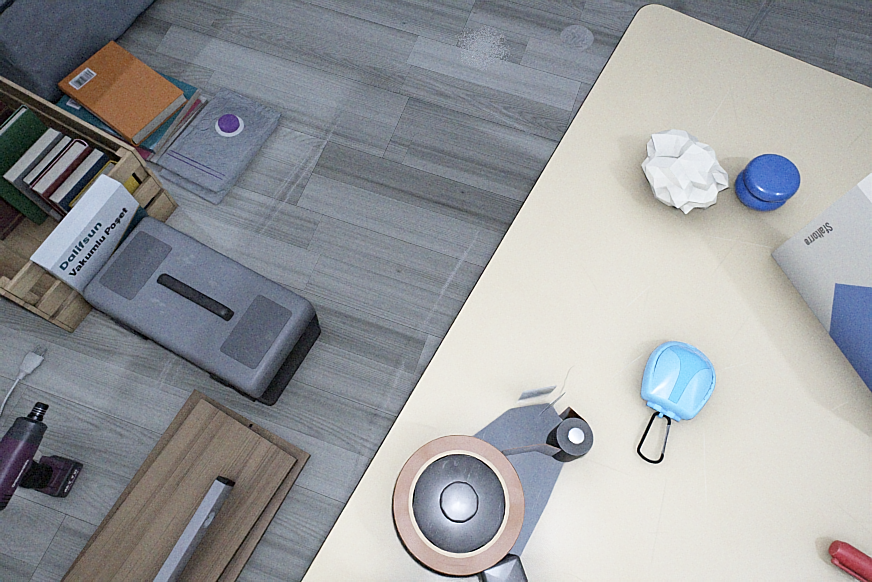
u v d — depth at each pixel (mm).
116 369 1352
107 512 1249
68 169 1270
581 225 669
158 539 1202
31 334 1379
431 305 1410
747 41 759
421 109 1602
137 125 1480
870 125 717
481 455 531
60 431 1305
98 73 1532
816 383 610
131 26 1687
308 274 1435
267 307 1213
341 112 1597
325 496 1262
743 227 670
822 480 578
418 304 1411
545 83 1634
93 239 1209
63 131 1426
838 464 583
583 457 582
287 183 1521
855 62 1662
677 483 575
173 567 1138
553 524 561
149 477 1242
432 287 1426
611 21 1709
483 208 1501
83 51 1574
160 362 1358
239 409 1323
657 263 654
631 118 719
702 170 630
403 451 583
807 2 1734
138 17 1671
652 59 749
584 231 667
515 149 1561
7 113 1295
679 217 673
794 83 737
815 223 588
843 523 565
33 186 1253
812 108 725
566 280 646
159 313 1209
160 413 1319
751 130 714
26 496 1260
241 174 1529
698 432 592
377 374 1352
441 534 509
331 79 1633
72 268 1194
